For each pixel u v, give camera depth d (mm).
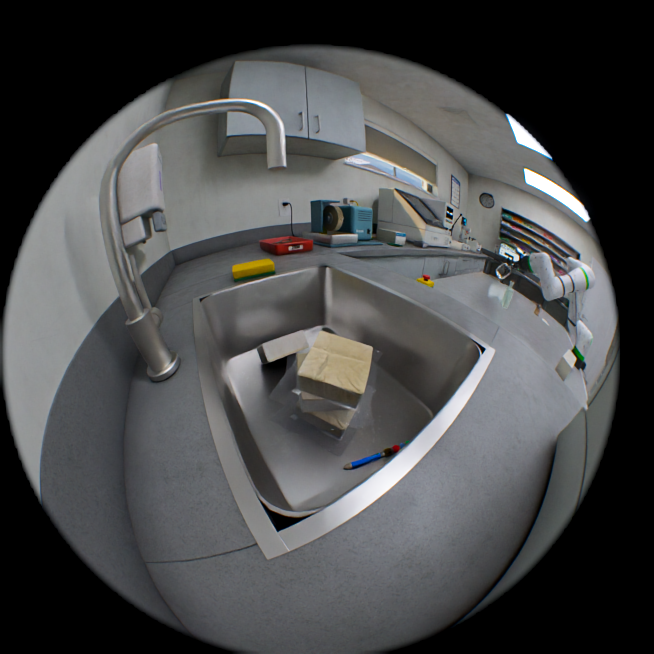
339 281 500
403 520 89
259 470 188
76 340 93
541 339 514
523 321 649
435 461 120
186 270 685
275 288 483
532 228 1023
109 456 90
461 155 1008
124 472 100
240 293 440
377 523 91
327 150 715
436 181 1406
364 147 664
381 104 542
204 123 373
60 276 57
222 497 107
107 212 71
